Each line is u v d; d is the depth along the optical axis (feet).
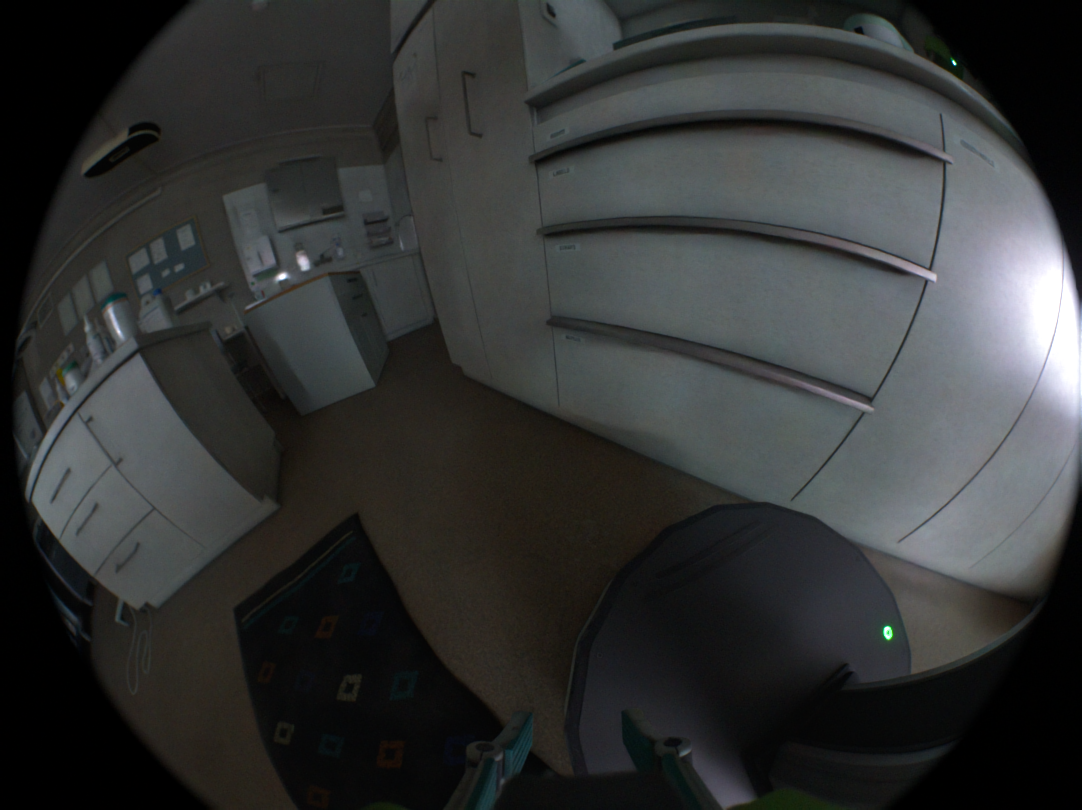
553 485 2.215
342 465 2.542
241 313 3.793
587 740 0.319
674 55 0.445
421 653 0.978
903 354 0.475
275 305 2.616
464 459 2.581
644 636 0.603
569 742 0.319
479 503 2.092
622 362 1.811
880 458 0.691
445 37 0.728
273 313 2.648
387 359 5.729
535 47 0.714
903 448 0.558
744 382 1.236
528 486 2.228
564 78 0.747
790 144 0.448
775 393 1.117
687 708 0.349
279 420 3.698
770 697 0.269
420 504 2.084
